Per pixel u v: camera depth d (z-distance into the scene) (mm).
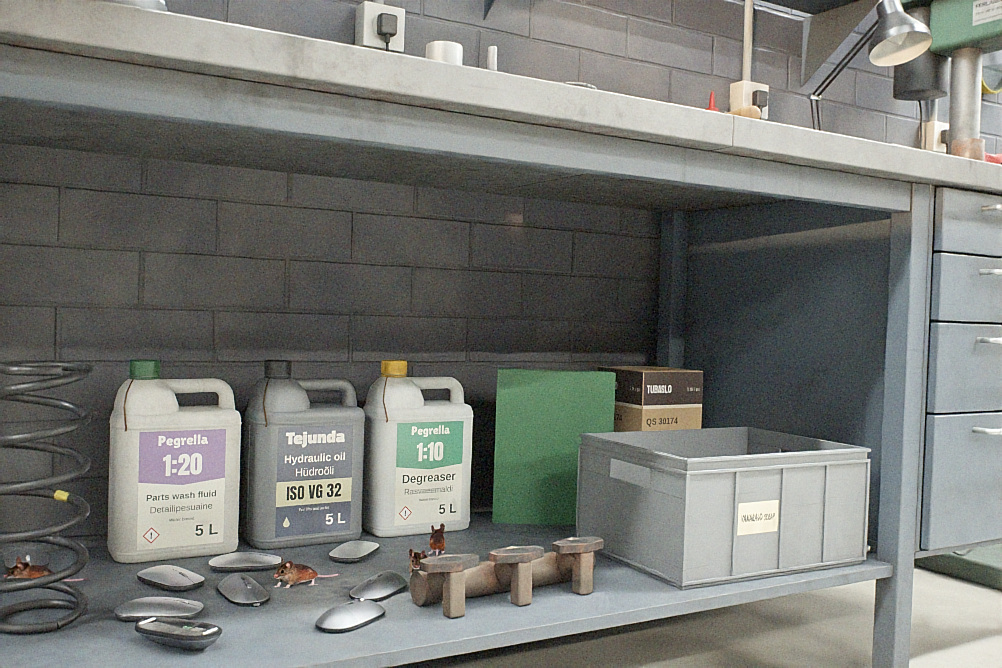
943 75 2479
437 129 1124
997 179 1624
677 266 2111
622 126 1208
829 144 1405
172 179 1643
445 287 1923
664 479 1451
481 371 1972
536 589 1389
